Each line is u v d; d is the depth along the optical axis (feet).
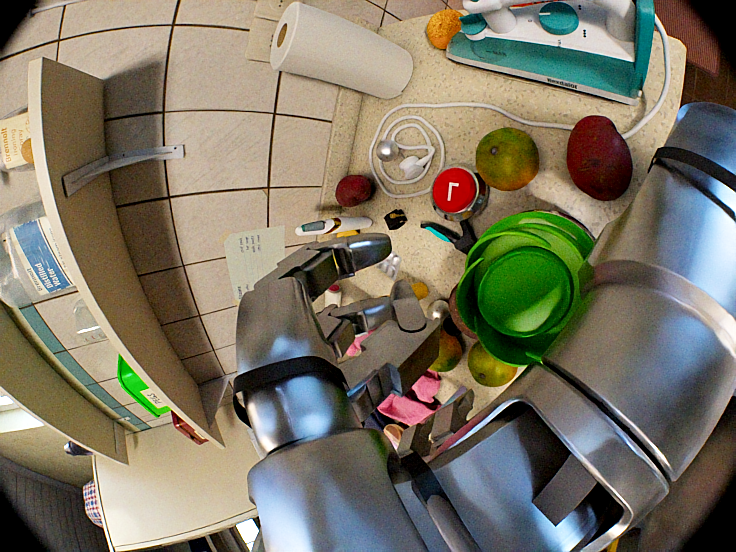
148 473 1.264
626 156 0.331
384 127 1.289
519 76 0.599
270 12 0.689
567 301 0.310
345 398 0.227
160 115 0.745
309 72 0.835
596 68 0.347
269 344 0.240
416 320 0.352
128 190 0.829
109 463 1.056
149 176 0.882
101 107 0.465
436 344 0.350
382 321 0.580
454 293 0.907
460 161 0.975
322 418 0.193
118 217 0.840
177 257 1.248
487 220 0.947
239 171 1.237
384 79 0.980
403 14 1.066
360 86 1.017
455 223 1.086
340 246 0.465
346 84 0.993
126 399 1.358
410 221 1.319
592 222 0.584
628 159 0.331
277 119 1.183
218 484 1.553
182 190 1.064
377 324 0.579
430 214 1.195
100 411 1.134
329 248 0.466
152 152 0.815
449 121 0.950
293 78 1.068
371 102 1.312
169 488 1.256
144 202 0.936
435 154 1.071
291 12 0.571
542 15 0.287
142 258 1.073
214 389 1.981
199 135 0.955
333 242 0.475
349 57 0.792
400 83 1.034
